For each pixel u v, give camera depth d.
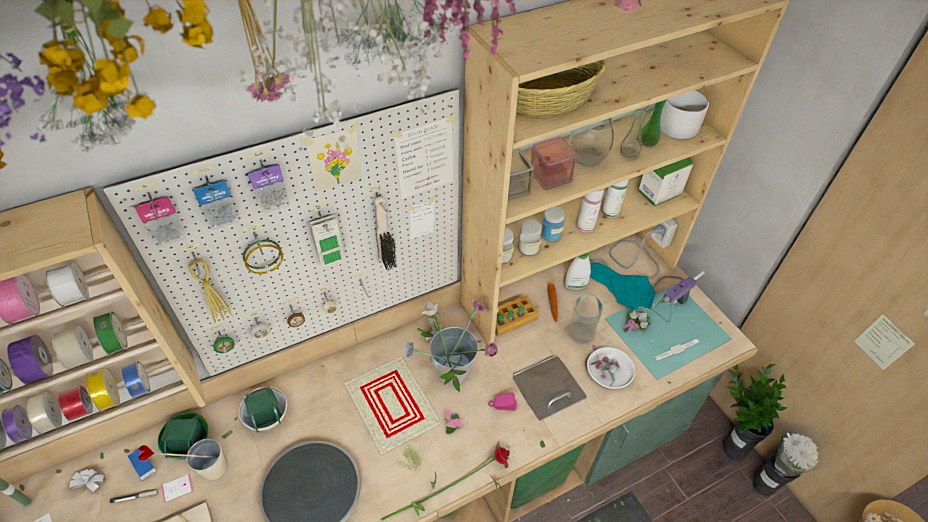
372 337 2.253
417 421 2.042
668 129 1.979
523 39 1.493
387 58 0.767
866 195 1.994
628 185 2.271
